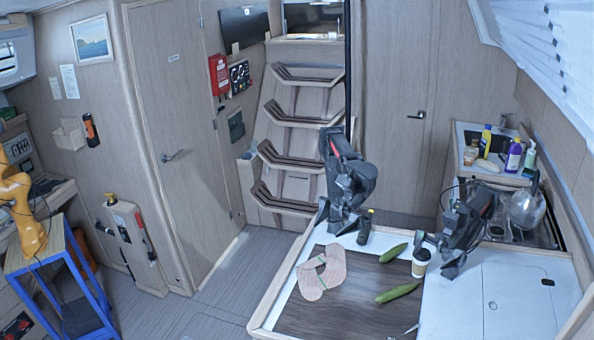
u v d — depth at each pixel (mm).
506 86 2140
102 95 1600
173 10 1690
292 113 2742
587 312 576
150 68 1636
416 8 2101
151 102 1695
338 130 1218
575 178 1101
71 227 2465
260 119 2856
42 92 1784
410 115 2474
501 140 2236
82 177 2050
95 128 1743
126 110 1592
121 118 1633
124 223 1958
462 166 1842
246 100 2677
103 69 1509
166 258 2136
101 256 2487
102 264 2560
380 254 1305
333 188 1317
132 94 1554
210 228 2435
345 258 1293
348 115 2263
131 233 1987
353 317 1059
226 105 2416
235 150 2637
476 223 1067
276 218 2744
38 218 1818
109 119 1670
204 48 2035
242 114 2654
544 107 1525
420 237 960
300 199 2712
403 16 2162
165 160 1870
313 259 1280
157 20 1596
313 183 2626
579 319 592
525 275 1126
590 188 965
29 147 2062
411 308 1069
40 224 1515
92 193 2095
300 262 1293
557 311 958
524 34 798
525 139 2061
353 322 1043
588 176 989
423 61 2280
